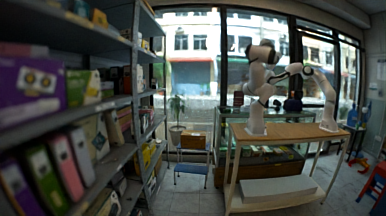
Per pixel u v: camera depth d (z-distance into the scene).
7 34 0.212
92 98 0.591
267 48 0.779
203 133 1.742
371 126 1.552
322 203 0.982
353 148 1.585
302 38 1.691
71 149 0.437
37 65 0.268
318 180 1.387
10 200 0.135
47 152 0.331
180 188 1.582
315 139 0.891
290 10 1.686
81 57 0.854
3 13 0.118
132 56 0.848
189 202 1.353
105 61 1.171
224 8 1.792
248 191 1.182
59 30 0.374
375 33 1.205
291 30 1.771
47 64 0.308
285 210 1.080
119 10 0.897
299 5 1.649
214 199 1.393
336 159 1.735
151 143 1.456
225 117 1.391
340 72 1.714
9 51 0.205
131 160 1.159
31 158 0.234
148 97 2.052
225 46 1.894
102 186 0.525
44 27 0.305
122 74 1.037
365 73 1.699
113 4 0.789
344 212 0.740
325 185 1.250
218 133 1.420
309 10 1.644
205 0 1.762
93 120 0.687
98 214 0.496
